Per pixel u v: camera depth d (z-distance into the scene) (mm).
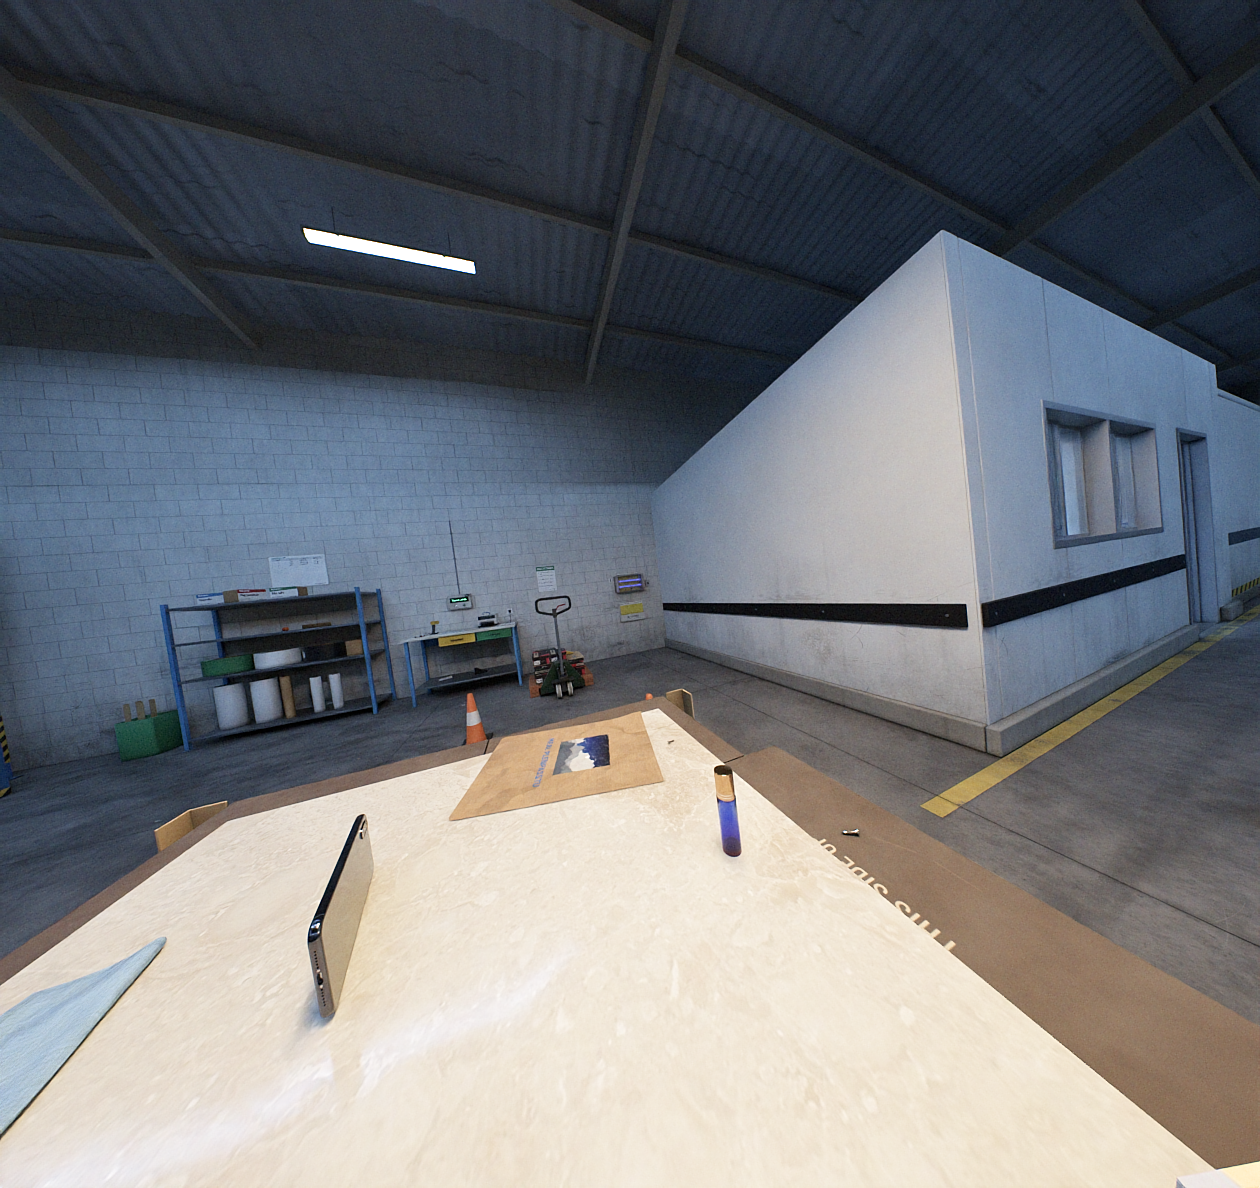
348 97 2288
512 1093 165
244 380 3784
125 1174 148
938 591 1800
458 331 4352
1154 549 2550
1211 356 7526
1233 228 4249
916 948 207
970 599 1671
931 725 1867
